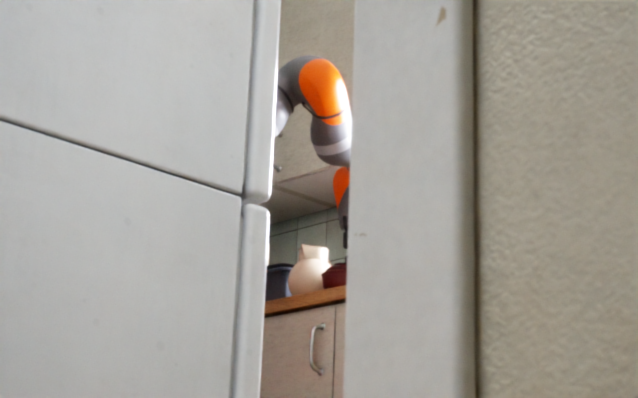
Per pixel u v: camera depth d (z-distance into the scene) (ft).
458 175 1.614
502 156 1.617
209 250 5.362
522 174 1.583
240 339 5.409
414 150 1.682
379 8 1.819
